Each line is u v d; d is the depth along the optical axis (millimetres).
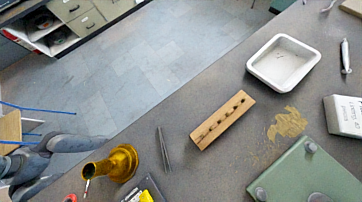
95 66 1688
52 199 328
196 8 1818
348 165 269
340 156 276
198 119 349
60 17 1478
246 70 382
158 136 348
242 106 326
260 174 280
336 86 330
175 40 1653
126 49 1720
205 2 1837
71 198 313
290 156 274
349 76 334
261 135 313
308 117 313
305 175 259
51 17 1632
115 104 1433
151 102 1378
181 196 291
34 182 574
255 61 372
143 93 1433
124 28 1882
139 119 374
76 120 1429
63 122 1444
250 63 356
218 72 393
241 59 398
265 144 305
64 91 1607
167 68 1511
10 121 989
